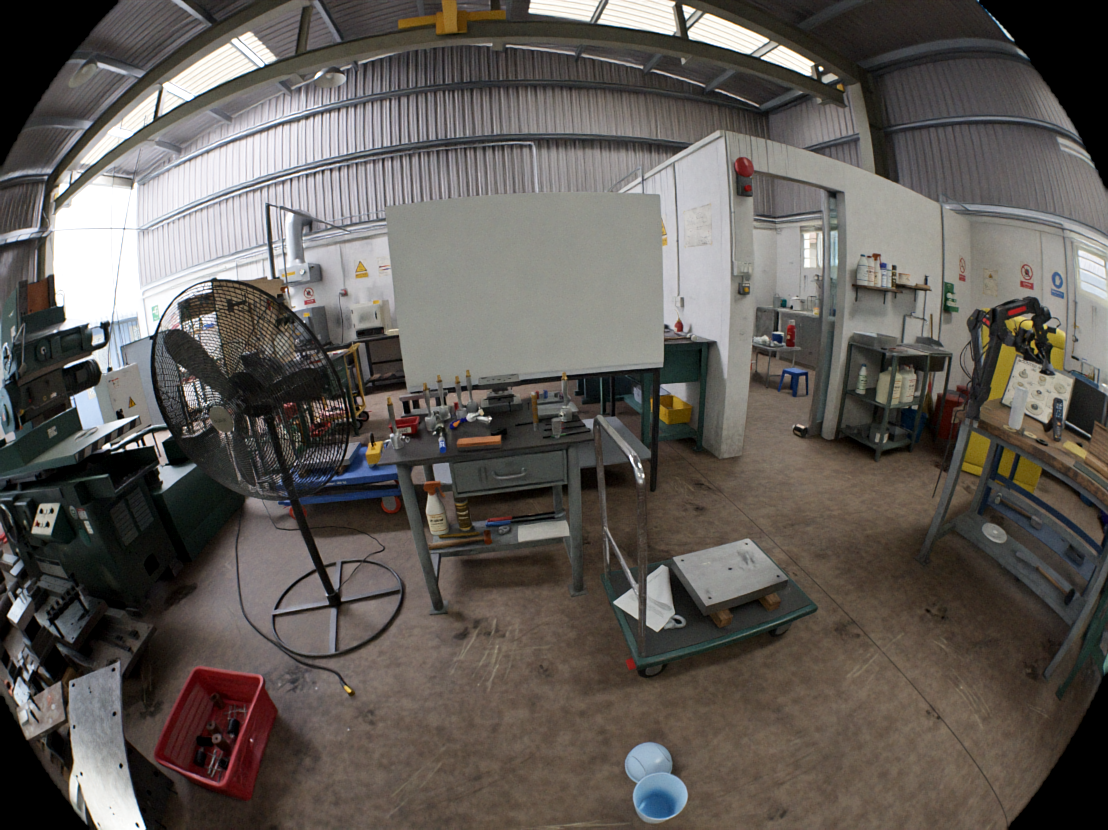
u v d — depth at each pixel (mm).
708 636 1188
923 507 1864
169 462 2099
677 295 3098
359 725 1055
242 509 2445
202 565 1803
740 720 1007
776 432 3201
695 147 2321
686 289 2968
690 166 2502
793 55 3448
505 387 1693
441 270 1816
